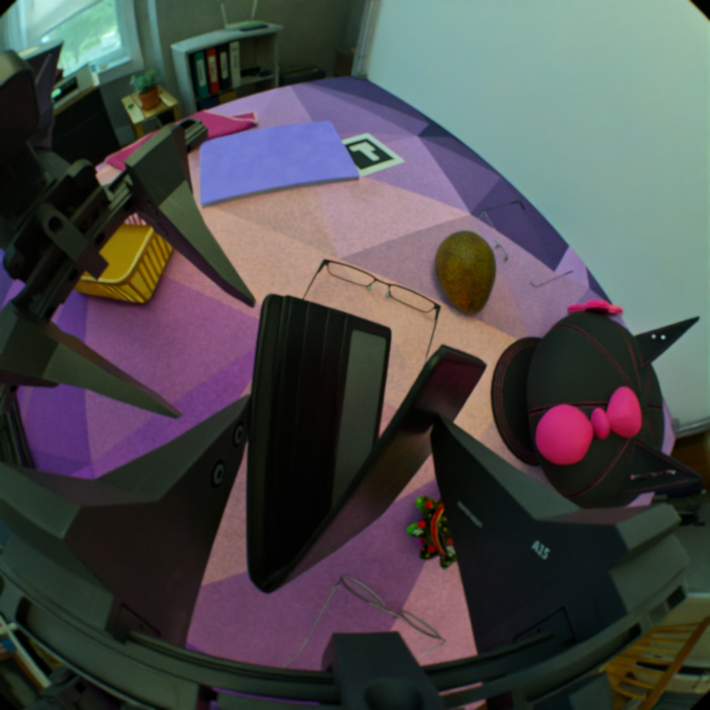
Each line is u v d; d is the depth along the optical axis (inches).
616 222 13.73
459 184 17.89
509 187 18.88
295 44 50.93
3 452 7.73
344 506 3.18
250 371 12.35
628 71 6.20
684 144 6.29
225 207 14.82
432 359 2.82
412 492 11.68
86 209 3.45
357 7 43.96
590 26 5.59
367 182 16.64
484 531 2.76
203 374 12.01
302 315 4.44
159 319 12.44
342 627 9.43
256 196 15.29
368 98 20.63
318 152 16.56
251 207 15.00
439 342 13.91
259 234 14.49
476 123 17.88
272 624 9.10
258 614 9.18
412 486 11.76
